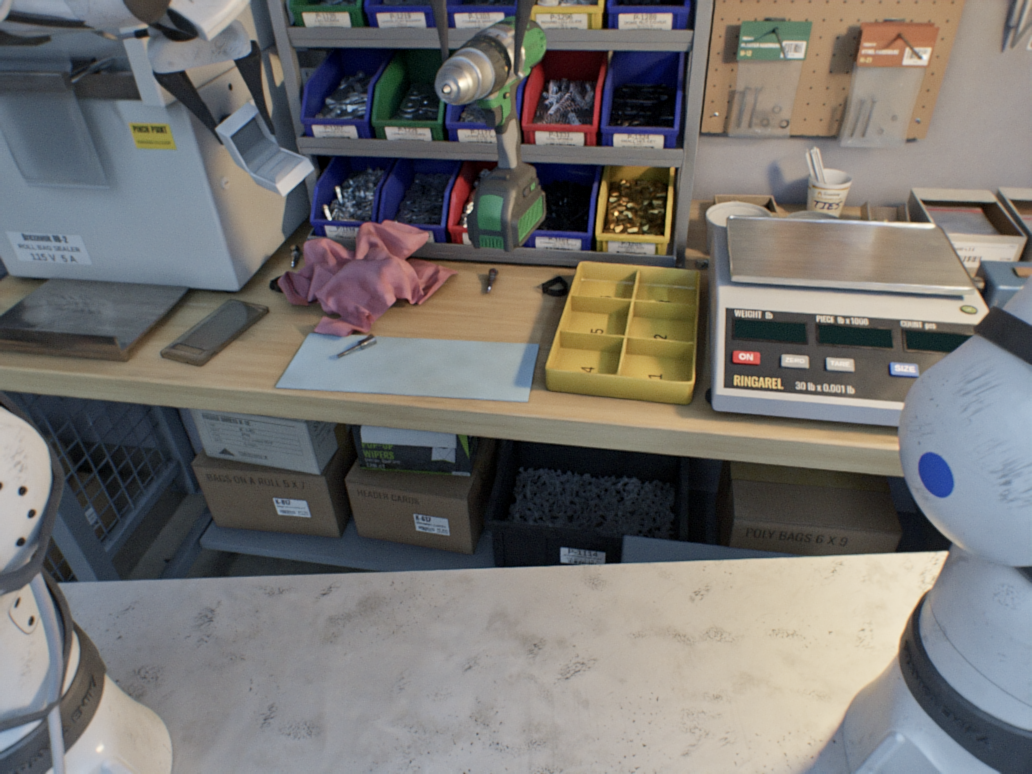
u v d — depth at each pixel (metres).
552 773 0.564
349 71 1.289
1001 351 0.319
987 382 0.315
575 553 1.548
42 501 0.352
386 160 1.333
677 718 0.595
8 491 0.330
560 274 1.189
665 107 1.171
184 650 0.658
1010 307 0.337
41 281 1.227
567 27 1.054
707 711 0.599
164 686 0.631
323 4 1.148
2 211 1.138
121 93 0.982
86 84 0.983
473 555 1.658
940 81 1.190
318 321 1.102
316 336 1.066
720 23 1.196
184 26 0.715
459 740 0.587
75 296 1.148
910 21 1.148
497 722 0.597
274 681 0.632
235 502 1.685
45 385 1.042
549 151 1.120
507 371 0.986
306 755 0.581
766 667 0.627
